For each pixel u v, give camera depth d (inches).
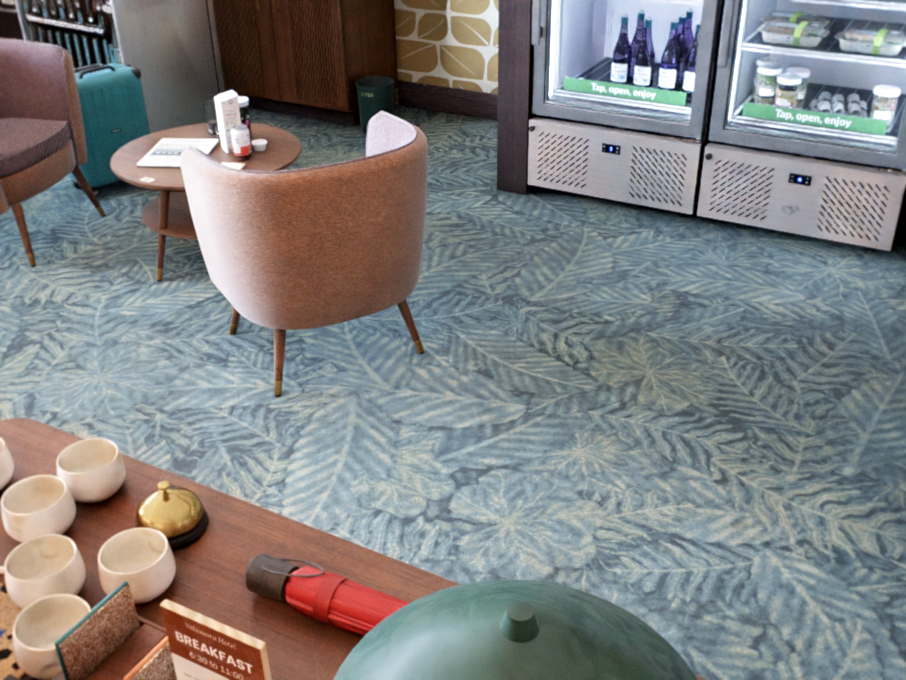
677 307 139.50
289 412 118.54
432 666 23.50
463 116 215.37
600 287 145.12
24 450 53.90
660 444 111.87
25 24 194.04
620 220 165.90
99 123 172.90
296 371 126.48
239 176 106.56
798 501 102.98
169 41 188.59
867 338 131.31
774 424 114.85
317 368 127.02
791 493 104.11
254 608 43.57
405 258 118.68
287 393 122.11
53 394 122.75
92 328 136.97
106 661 38.88
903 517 100.57
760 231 161.19
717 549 96.97
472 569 95.12
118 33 178.56
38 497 48.99
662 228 162.83
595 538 98.61
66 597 41.31
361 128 207.44
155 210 152.74
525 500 103.82
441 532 99.73
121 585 39.20
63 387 124.10
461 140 201.88
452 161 191.45
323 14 197.53
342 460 110.25
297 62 206.42
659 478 106.62
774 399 119.28
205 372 126.62
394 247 116.21
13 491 47.82
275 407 119.51
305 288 113.24
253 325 136.98
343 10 196.43
